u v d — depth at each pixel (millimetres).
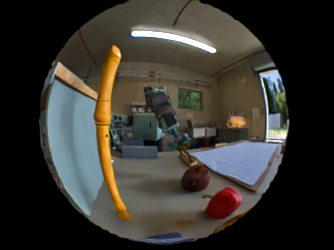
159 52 2705
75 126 134
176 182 294
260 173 161
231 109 3358
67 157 90
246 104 2539
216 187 224
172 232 70
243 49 1438
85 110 179
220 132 3331
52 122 57
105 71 101
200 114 3795
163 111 342
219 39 1556
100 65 2889
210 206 111
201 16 870
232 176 246
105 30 1164
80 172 121
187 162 452
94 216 57
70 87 101
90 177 159
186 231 68
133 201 178
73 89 114
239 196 88
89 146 195
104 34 1318
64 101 90
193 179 234
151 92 424
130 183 269
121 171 345
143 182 287
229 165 347
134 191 227
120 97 3124
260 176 145
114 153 560
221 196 111
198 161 463
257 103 1997
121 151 513
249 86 2258
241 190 151
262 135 1756
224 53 2138
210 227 58
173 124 320
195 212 133
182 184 255
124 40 1879
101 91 101
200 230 59
